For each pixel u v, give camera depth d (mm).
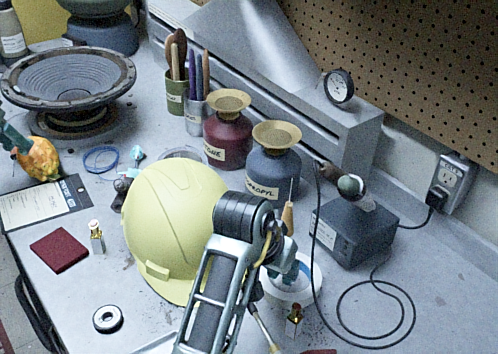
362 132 933
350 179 741
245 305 622
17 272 1993
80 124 1176
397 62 898
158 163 862
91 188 1050
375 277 880
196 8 1344
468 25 761
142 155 1128
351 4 937
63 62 1245
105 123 1209
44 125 1194
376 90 962
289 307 815
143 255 832
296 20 1077
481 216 907
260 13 1031
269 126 987
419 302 840
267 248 618
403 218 1001
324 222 887
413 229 965
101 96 1080
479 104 795
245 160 1109
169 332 765
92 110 1189
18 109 1289
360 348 769
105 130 1178
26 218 972
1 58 1486
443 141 879
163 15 1335
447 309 830
